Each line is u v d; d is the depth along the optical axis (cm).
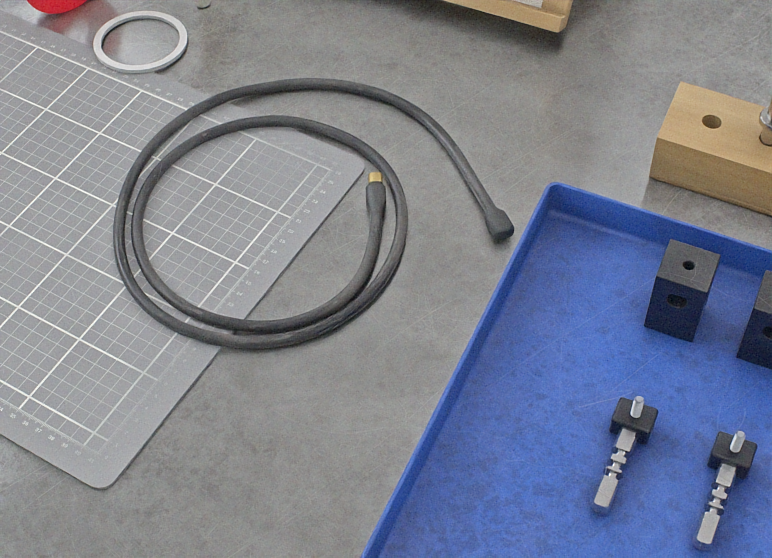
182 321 82.2
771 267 83.6
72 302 84.0
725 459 74.5
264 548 73.4
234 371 80.9
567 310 83.3
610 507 73.5
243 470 76.5
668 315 80.6
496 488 75.3
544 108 95.1
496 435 77.6
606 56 98.6
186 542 73.6
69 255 86.5
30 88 96.6
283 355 81.7
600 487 73.9
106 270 85.7
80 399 79.4
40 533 73.9
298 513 74.8
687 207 89.1
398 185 89.4
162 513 74.8
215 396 79.8
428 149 92.6
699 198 89.6
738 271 85.0
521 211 88.9
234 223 88.1
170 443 77.7
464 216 88.7
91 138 93.2
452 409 78.5
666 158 88.7
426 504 74.7
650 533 73.4
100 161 91.8
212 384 80.3
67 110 95.1
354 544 73.5
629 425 76.0
